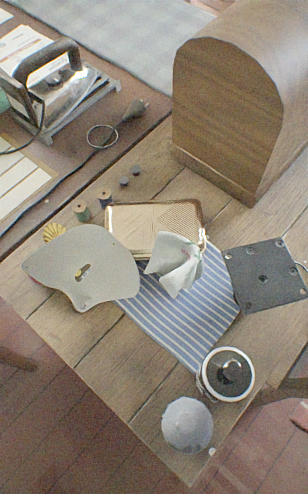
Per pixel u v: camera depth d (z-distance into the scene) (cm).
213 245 63.9
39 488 112.5
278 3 47.0
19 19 97.2
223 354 44.1
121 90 83.8
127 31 92.8
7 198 71.1
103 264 60.3
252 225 65.6
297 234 64.5
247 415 119.7
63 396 124.2
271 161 56.1
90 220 67.2
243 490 110.5
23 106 69.6
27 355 130.8
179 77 54.6
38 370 128.3
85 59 89.1
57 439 118.4
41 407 122.9
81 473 113.9
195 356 55.6
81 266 59.8
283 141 53.9
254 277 45.1
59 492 111.9
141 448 116.5
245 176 61.0
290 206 67.1
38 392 125.0
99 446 117.1
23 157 75.7
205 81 51.5
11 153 76.2
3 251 66.0
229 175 64.0
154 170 71.9
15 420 121.3
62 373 127.6
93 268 60.0
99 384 54.3
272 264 45.9
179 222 61.4
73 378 126.7
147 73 85.3
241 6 48.6
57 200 70.7
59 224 64.7
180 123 62.9
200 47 47.6
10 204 70.4
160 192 69.5
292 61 44.9
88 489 112.0
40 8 98.3
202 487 111.2
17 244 67.1
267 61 43.6
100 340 58.0
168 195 69.1
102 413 121.4
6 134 78.7
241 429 117.9
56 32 94.2
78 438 118.3
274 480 111.4
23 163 74.9
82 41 91.4
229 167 62.3
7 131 79.2
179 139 66.7
